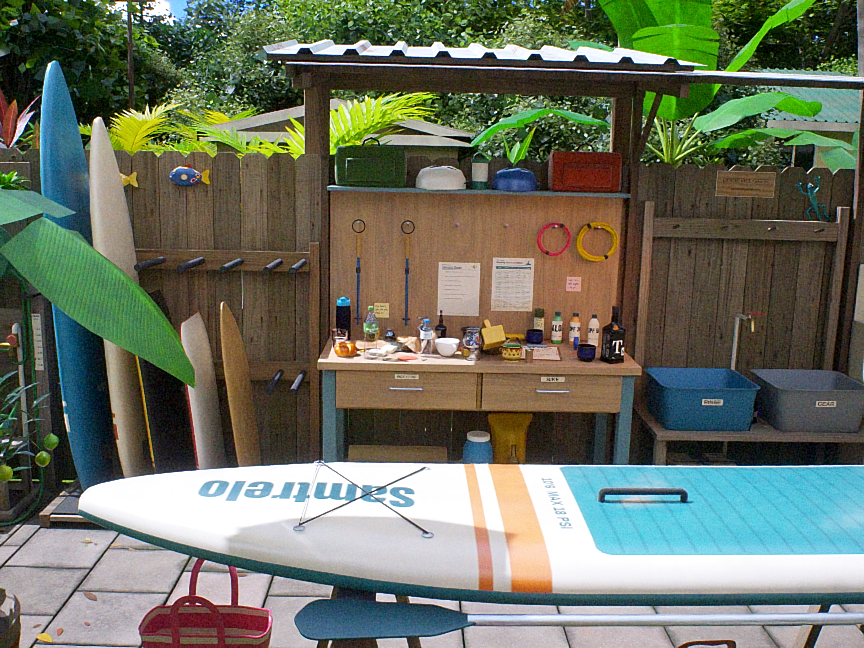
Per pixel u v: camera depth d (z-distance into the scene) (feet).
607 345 13.240
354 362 12.987
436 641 10.616
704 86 20.003
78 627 10.666
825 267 14.896
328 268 14.553
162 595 11.530
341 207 14.441
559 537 7.288
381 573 6.898
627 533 7.383
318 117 13.396
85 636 10.471
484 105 55.793
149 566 12.336
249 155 14.368
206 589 11.735
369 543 7.083
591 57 12.767
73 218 13.109
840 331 14.991
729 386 14.584
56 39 129.851
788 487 8.455
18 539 13.038
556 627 10.999
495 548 7.097
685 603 6.890
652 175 14.545
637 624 6.731
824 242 14.807
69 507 13.710
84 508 7.749
